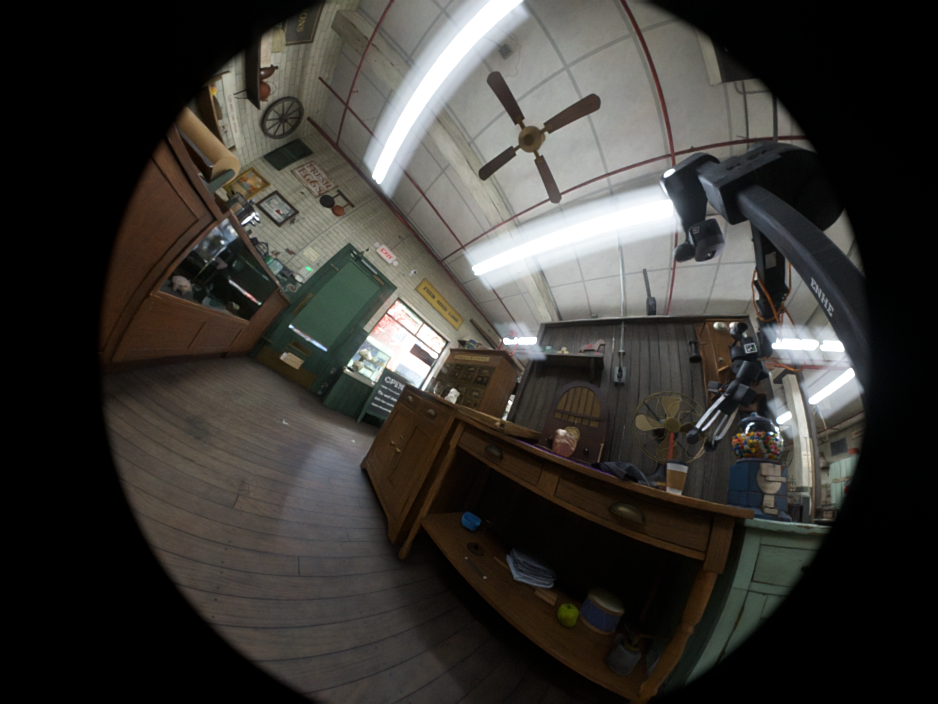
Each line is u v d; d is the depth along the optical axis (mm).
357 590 317
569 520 673
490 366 1264
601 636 203
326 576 304
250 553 199
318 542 406
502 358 1253
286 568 242
